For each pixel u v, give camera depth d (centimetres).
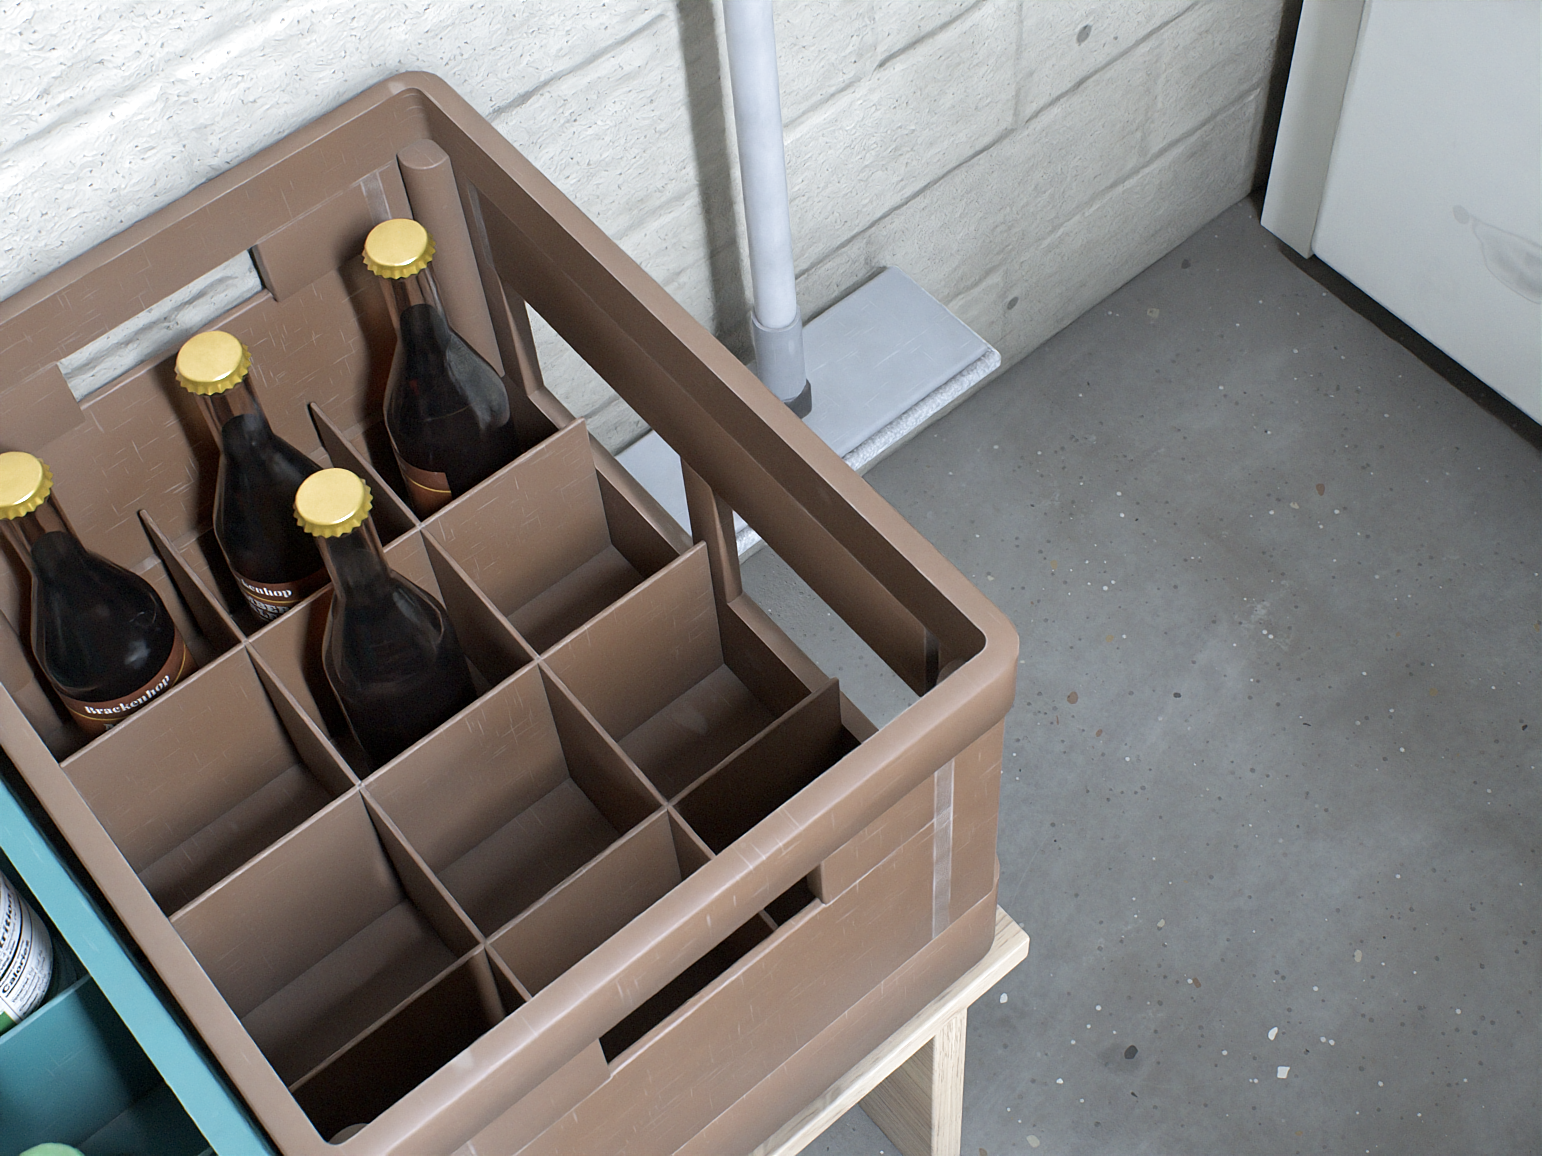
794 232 125.7
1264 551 146.7
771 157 107.3
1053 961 130.8
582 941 93.6
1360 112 142.3
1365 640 142.4
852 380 127.2
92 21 83.5
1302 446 151.5
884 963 89.0
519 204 92.4
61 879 72.5
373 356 105.6
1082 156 143.1
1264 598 144.6
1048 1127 125.1
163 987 100.1
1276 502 148.9
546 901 88.7
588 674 98.7
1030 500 149.9
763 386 84.3
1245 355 156.2
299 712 94.1
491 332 106.6
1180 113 148.6
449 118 93.4
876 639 87.2
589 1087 75.9
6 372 89.7
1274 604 144.3
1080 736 139.3
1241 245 162.1
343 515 85.1
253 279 98.3
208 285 96.6
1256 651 142.3
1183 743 138.7
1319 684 140.7
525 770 100.6
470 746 95.8
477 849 102.1
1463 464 150.0
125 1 83.9
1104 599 145.1
